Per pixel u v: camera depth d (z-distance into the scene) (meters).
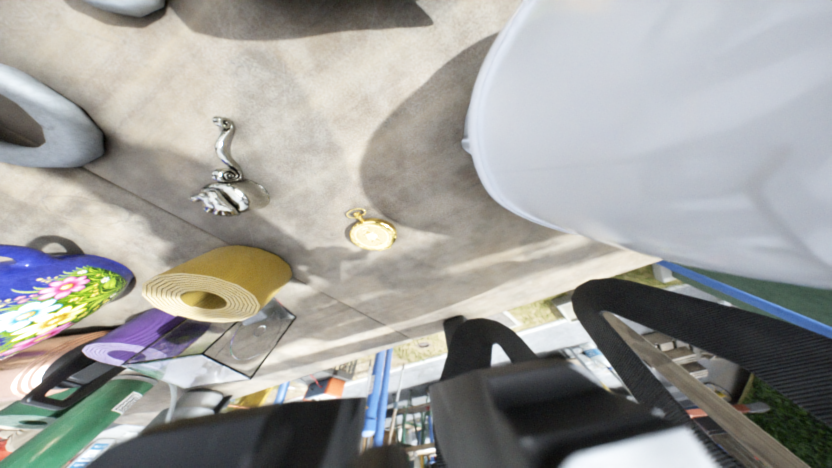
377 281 0.220
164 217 0.162
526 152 0.069
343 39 0.108
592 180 0.055
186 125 0.127
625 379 0.129
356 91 0.122
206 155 0.137
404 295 0.237
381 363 1.519
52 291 0.142
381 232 0.167
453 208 0.173
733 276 0.900
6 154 0.114
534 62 0.058
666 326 0.117
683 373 0.765
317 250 0.190
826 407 0.074
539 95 0.057
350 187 0.157
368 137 0.137
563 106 0.051
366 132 0.135
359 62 0.114
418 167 0.151
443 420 0.062
